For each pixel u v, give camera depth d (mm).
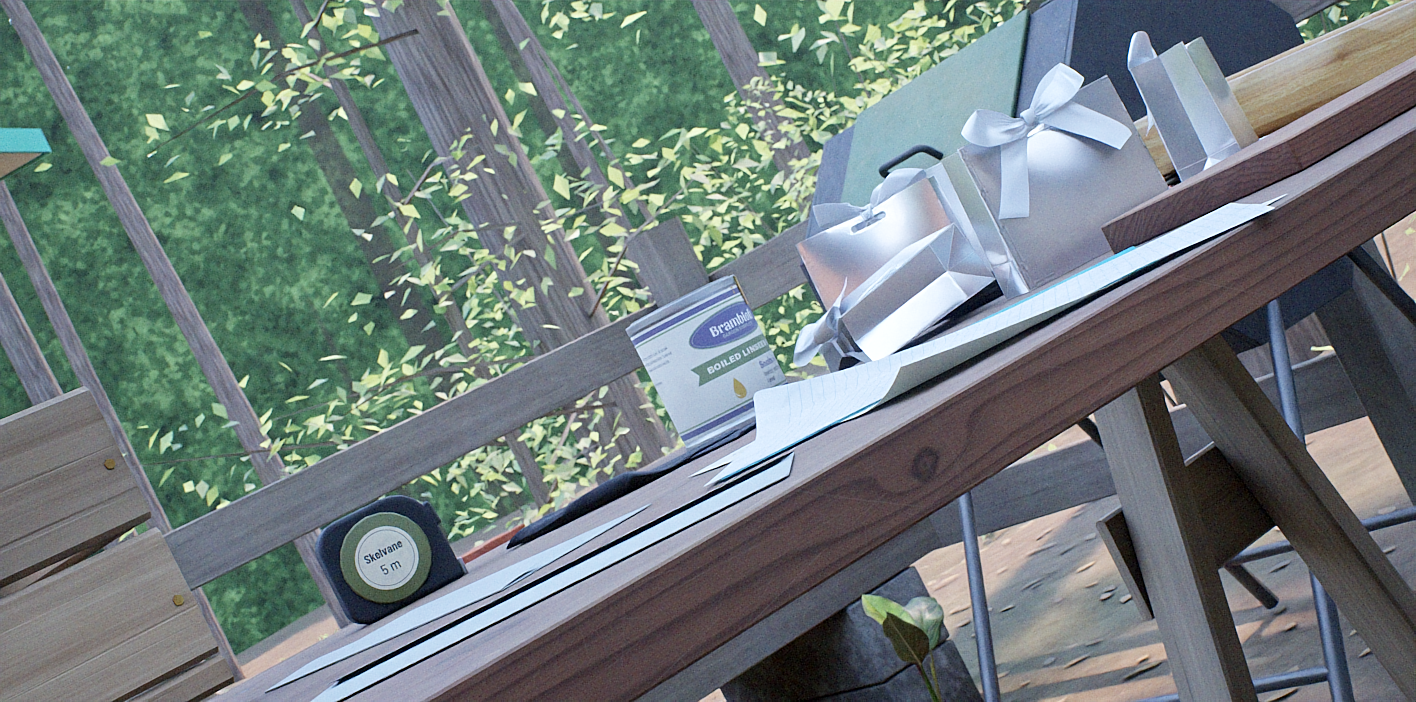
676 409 1414
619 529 953
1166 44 2756
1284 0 3226
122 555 985
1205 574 1762
